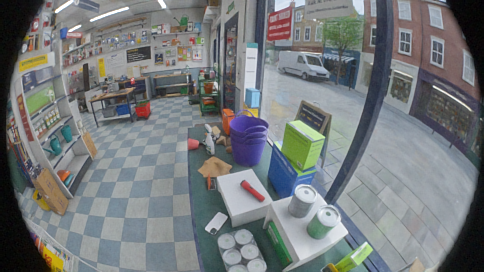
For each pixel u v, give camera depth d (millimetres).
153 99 4855
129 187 1519
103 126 2883
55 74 897
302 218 553
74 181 1156
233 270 427
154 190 1569
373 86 483
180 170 1945
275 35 1227
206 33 4638
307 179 789
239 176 942
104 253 674
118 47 3572
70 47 2430
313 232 453
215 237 684
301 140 734
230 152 1373
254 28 1513
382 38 371
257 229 745
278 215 573
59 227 536
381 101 499
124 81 3964
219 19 3002
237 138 1096
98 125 2912
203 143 1424
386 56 390
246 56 1472
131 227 1061
